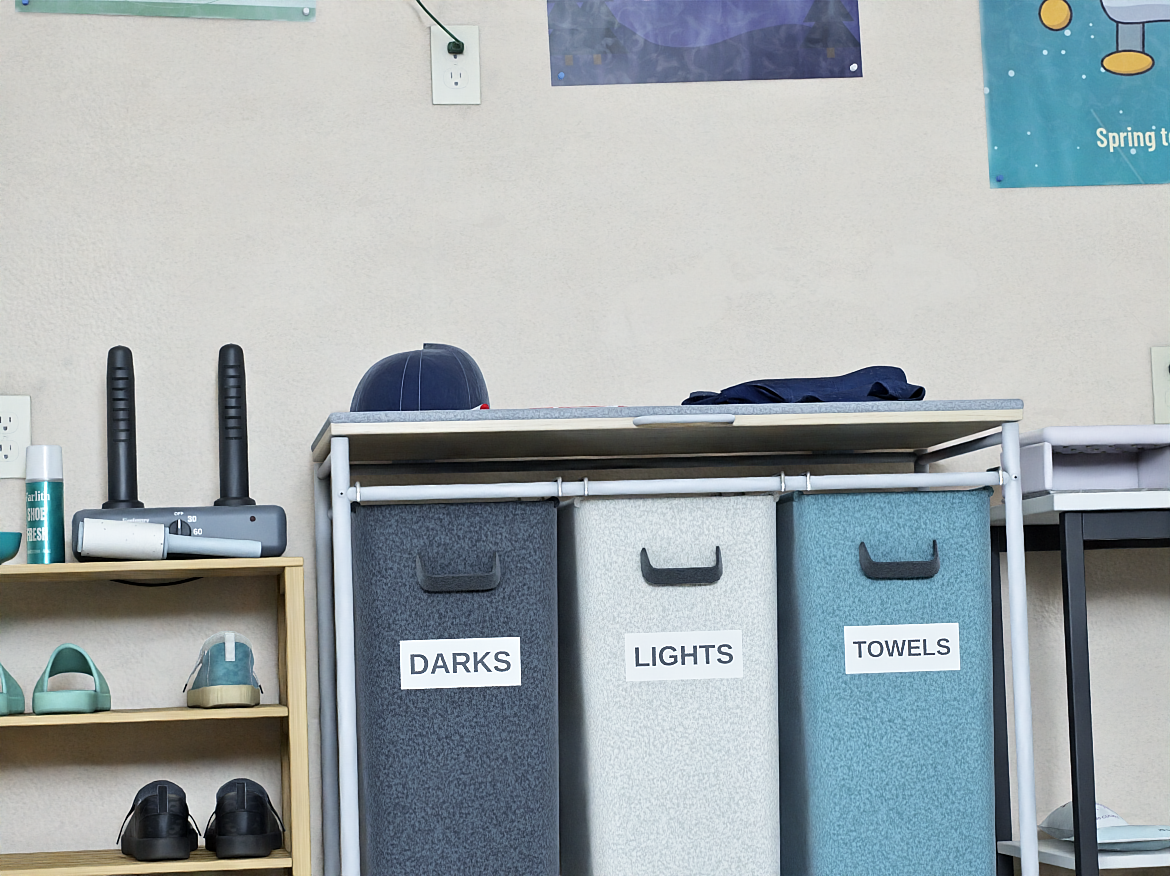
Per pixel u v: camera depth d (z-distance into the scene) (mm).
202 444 3898
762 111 4054
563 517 3632
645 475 3986
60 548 3769
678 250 4019
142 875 3838
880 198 4069
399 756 3459
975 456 4058
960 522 3581
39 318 3880
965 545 3580
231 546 3580
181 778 3857
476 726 3475
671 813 3504
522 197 3993
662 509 3526
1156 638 4075
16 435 3857
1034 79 4117
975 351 4071
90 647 3854
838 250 4054
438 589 3460
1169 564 4087
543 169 4001
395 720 3461
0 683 3832
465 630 3480
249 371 3916
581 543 3521
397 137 3974
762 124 4053
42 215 3892
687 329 4012
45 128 3903
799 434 3664
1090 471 3878
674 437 3644
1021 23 4121
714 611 3528
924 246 4073
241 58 3951
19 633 3841
